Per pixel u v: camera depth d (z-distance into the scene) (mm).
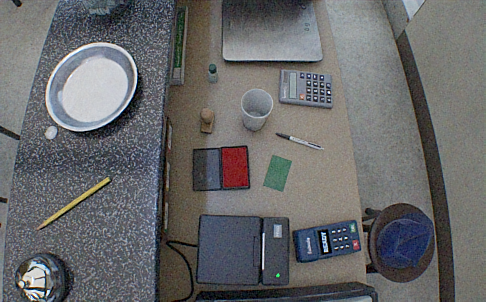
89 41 513
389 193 1469
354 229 655
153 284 380
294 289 608
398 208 975
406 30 1664
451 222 1267
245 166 721
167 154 702
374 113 1626
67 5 546
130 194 421
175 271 646
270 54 814
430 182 1474
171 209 695
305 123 777
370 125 1600
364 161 1528
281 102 788
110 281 378
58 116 444
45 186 421
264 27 846
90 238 397
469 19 1097
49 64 496
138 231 404
